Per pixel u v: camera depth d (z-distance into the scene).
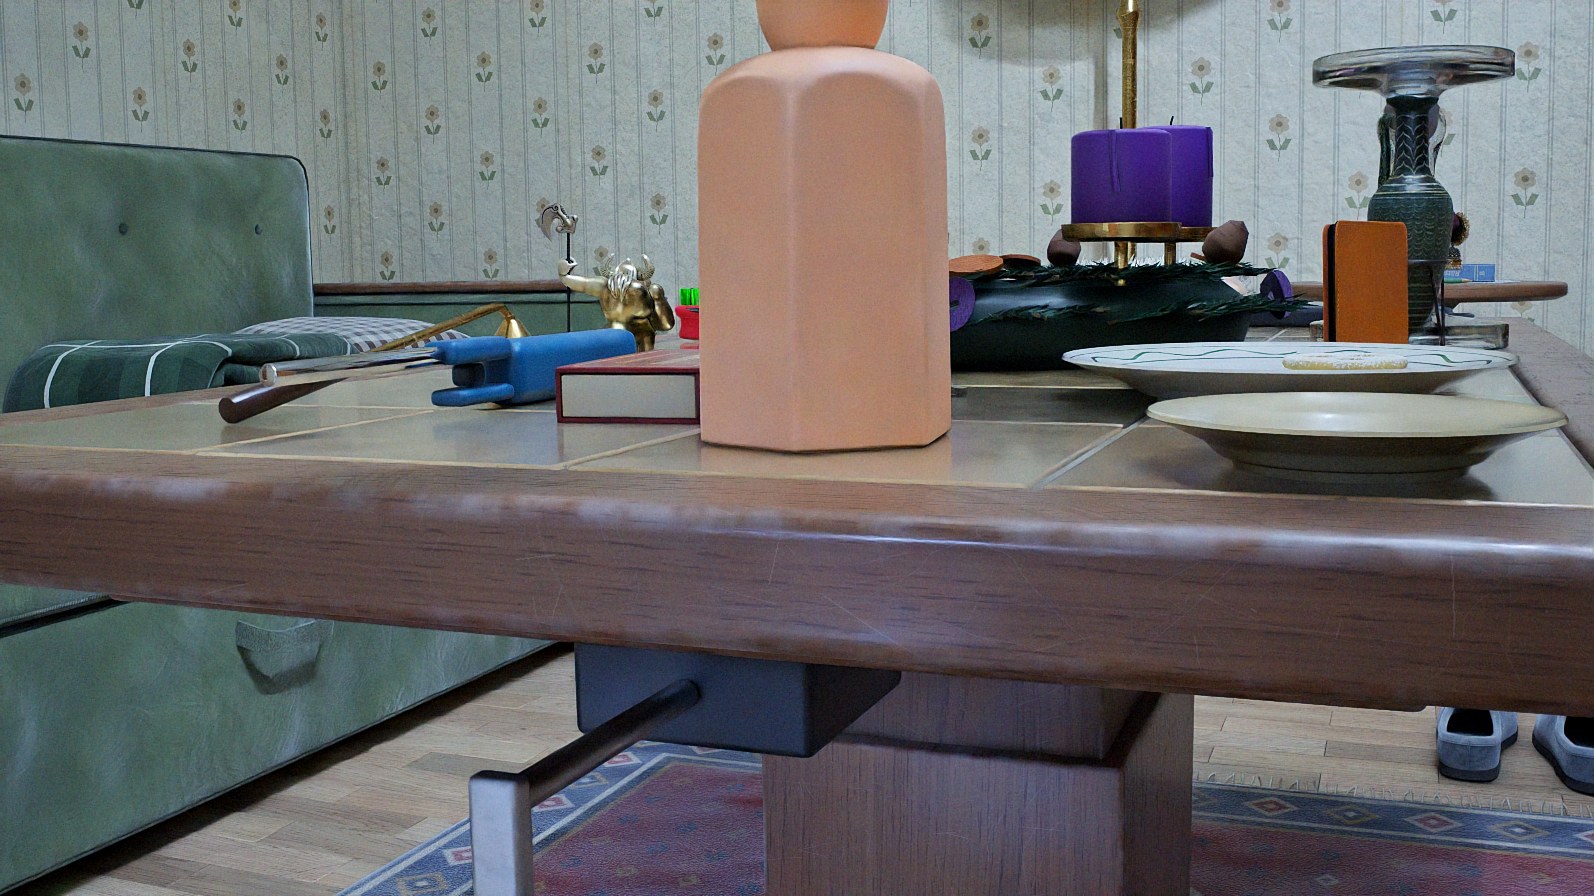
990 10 2.797
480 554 0.430
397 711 2.090
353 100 3.327
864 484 0.437
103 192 2.448
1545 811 1.764
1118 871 0.861
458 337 2.674
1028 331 0.845
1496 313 2.544
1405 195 0.899
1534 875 1.570
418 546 0.438
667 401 0.610
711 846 1.708
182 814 1.836
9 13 2.514
